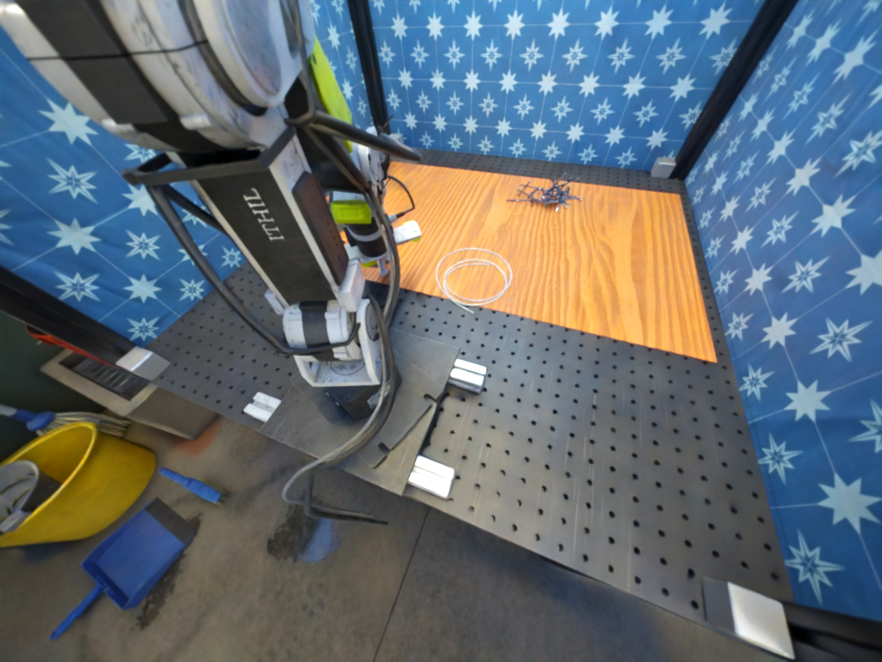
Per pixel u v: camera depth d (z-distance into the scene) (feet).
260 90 0.410
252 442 3.745
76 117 1.180
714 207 1.858
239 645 2.619
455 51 2.367
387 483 1.015
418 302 1.705
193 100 0.361
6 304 1.064
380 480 1.022
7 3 0.297
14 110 1.046
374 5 2.322
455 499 1.077
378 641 2.589
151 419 3.227
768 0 1.663
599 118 2.376
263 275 0.710
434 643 2.564
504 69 2.347
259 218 0.584
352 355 0.860
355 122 2.702
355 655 2.544
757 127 1.647
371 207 1.020
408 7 2.260
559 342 1.481
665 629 2.545
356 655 2.544
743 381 1.269
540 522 1.020
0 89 1.011
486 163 2.787
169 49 0.321
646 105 2.217
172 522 3.227
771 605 0.784
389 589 2.800
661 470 1.101
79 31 0.298
